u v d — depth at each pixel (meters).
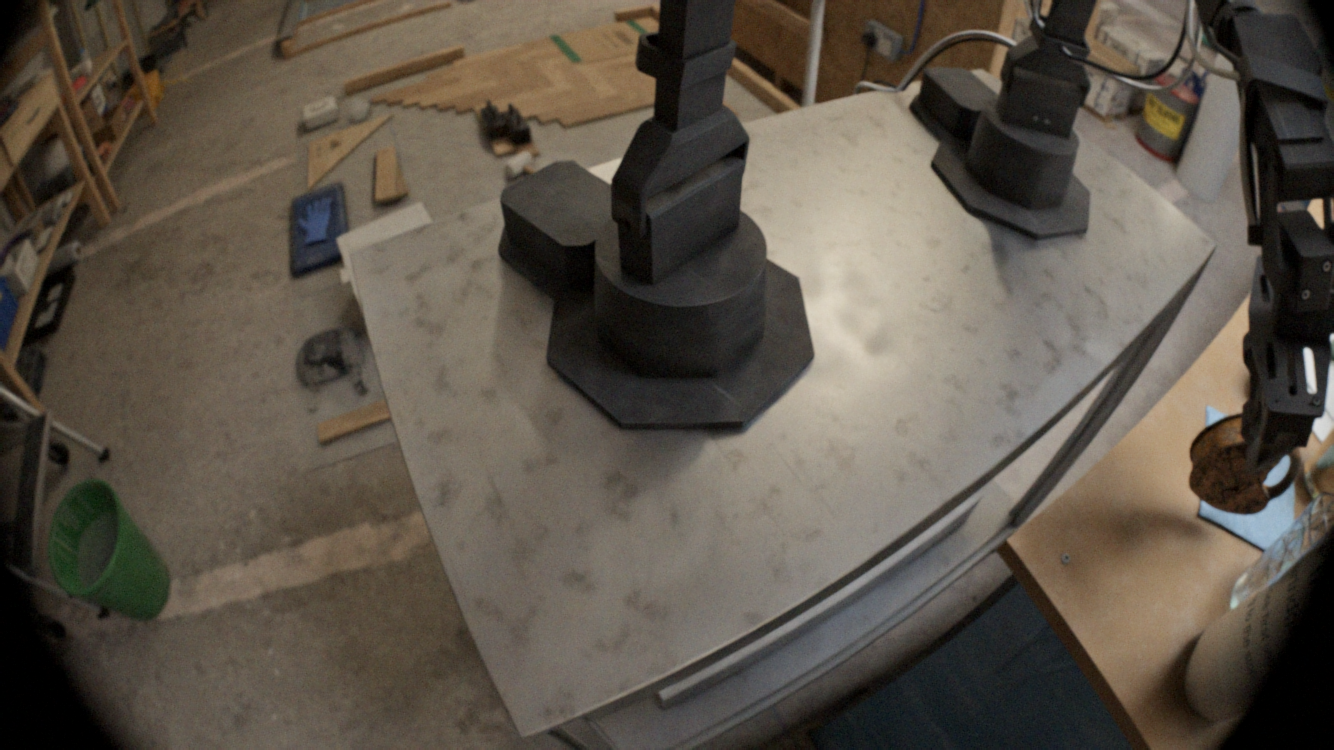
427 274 0.577
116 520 1.067
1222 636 0.234
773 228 0.618
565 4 3.460
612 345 0.495
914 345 0.513
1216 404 0.422
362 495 1.343
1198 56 0.266
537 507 0.417
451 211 2.071
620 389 0.476
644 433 0.459
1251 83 0.199
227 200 2.206
